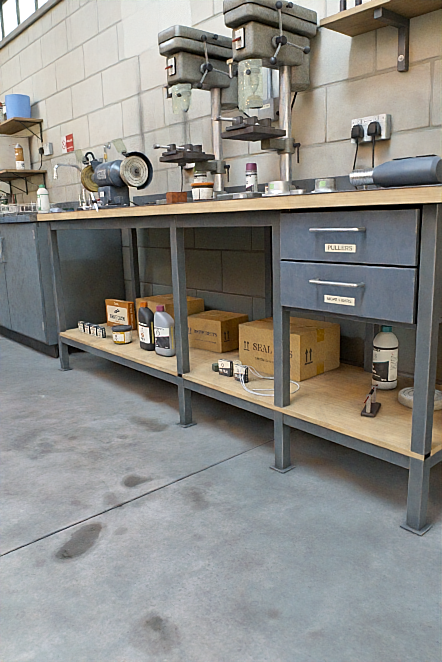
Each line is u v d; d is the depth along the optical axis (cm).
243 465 178.8
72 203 385.9
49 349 334.7
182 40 209.5
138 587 120.5
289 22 189.8
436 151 177.3
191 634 106.0
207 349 245.2
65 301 324.3
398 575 121.2
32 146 429.9
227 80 229.8
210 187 187.3
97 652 102.1
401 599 113.4
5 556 133.1
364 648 100.8
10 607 114.9
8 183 440.9
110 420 223.4
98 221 242.0
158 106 291.4
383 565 124.9
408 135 183.9
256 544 135.1
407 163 122.9
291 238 152.5
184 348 207.7
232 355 234.6
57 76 377.0
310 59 209.7
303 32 197.0
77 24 343.9
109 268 341.3
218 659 99.6
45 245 310.9
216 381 198.2
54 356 330.2
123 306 294.3
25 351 349.7
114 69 319.0
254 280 255.7
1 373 299.6
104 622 109.9
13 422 224.5
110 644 104.0
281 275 157.9
